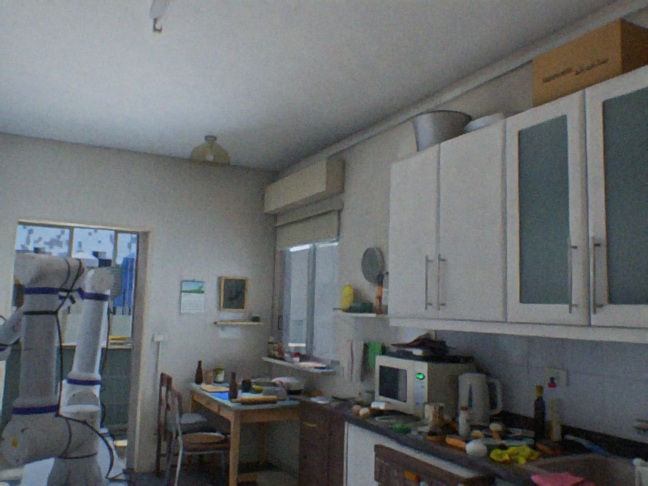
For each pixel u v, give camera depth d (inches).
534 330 92.17
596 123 83.87
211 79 138.28
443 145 115.26
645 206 76.52
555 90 93.83
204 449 160.79
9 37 119.00
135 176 204.73
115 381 255.98
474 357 122.48
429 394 114.12
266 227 225.56
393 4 102.04
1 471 192.43
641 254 76.50
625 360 91.80
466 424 100.77
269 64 128.81
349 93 144.68
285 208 212.40
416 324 119.97
